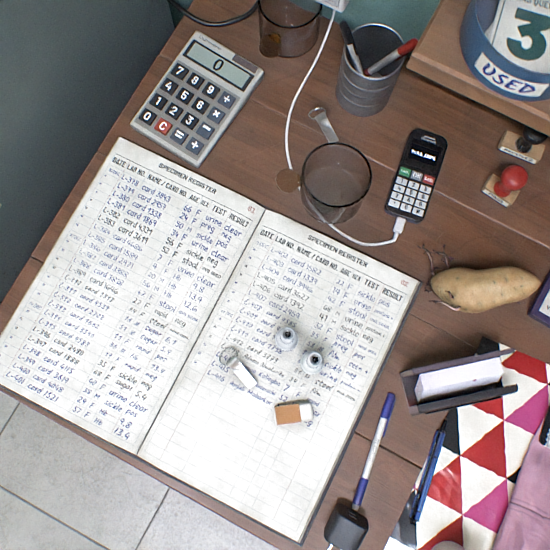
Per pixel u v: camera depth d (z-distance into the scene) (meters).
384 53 0.780
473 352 0.753
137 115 0.799
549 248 0.782
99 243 0.760
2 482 1.441
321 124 0.799
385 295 0.750
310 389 0.726
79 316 0.741
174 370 0.734
